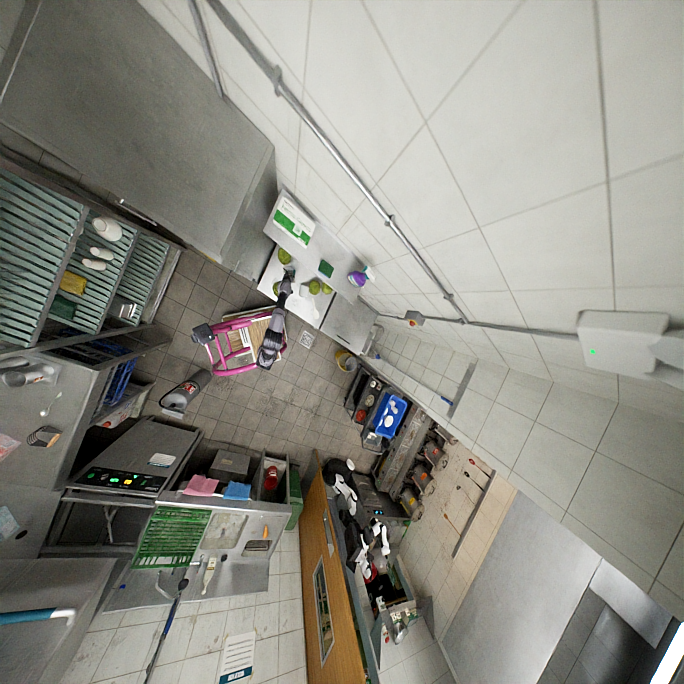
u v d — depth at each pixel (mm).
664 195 240
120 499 1322
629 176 245
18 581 837
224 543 1790
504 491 2288
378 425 2079
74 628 850
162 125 502
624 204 269
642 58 178
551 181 297
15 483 1076
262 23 340
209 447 2313
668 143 208
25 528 1135
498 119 274
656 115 198
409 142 375
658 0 155
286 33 333
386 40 271
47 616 783
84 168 461
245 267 919
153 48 466
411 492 3069
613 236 308
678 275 298
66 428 1123
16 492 1085
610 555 610
